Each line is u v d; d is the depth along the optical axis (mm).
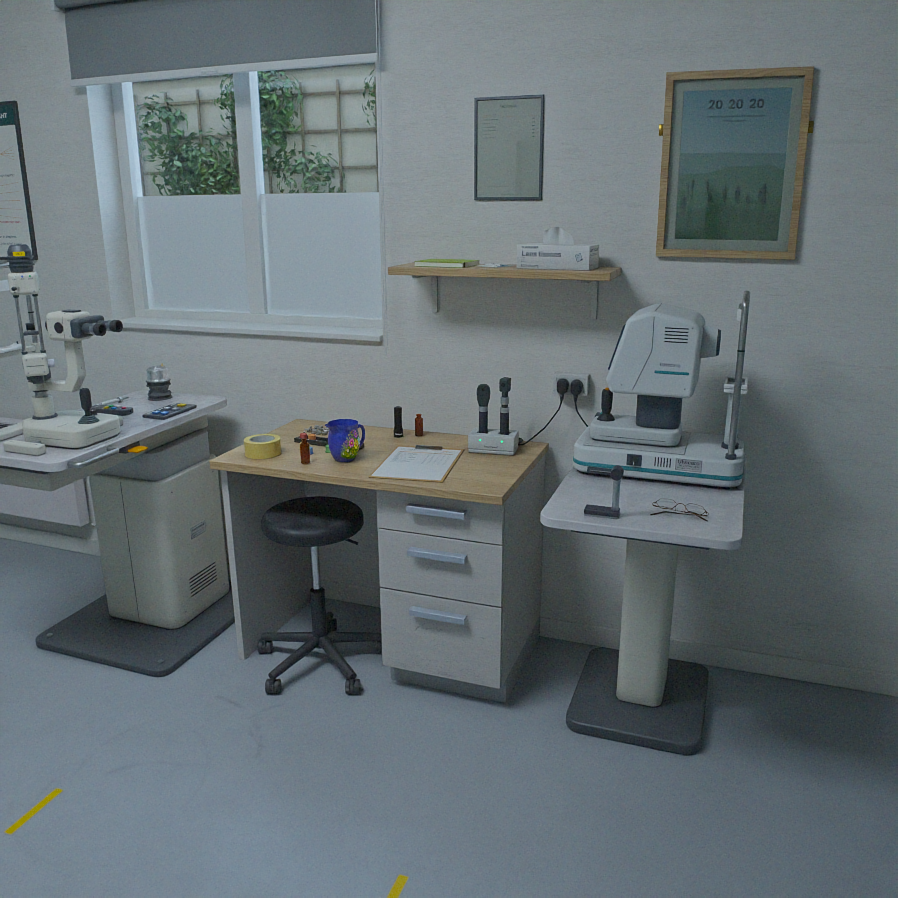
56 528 3692
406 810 2101
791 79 2189
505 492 2266
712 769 2241
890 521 2425
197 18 2705
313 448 2677
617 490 1956
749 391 2465
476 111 2508
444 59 2504
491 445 2592
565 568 2848
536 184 2511
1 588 3321
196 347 3135
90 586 3341
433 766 2267
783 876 1873
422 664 2546
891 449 2368
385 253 2754
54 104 3053
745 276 2378
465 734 2405
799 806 2094
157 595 2915
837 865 1900
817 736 2372
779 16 2161
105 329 2330
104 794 2154
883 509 2423
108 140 3116
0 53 3076
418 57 2530
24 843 1980
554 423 2713
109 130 3115
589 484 2205
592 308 2550
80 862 1924
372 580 3151
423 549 2418
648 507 2038
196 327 3082
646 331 2132
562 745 2351
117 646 2833
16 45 3040
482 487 2305
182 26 2732
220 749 2339
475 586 2399
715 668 2731
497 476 2396
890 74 2109
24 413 3560
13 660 2793
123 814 2082
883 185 2188
